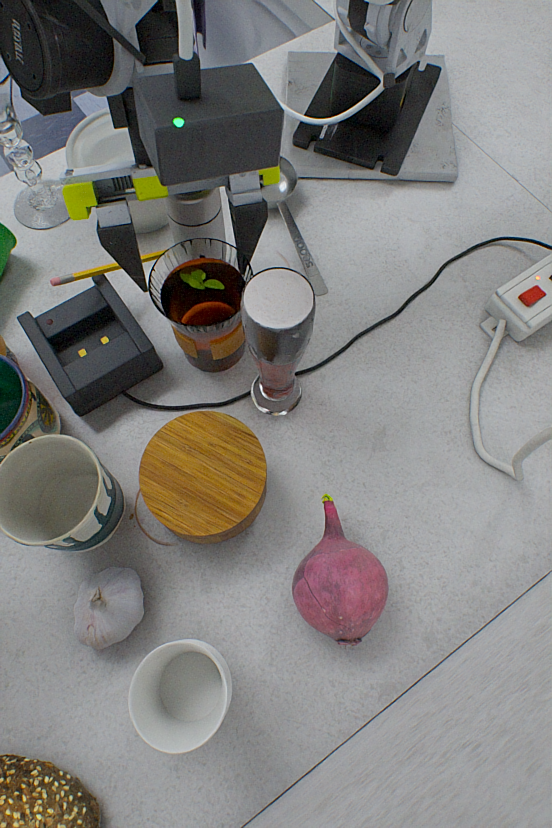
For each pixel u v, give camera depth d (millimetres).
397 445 485
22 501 406
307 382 509
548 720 231
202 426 430
